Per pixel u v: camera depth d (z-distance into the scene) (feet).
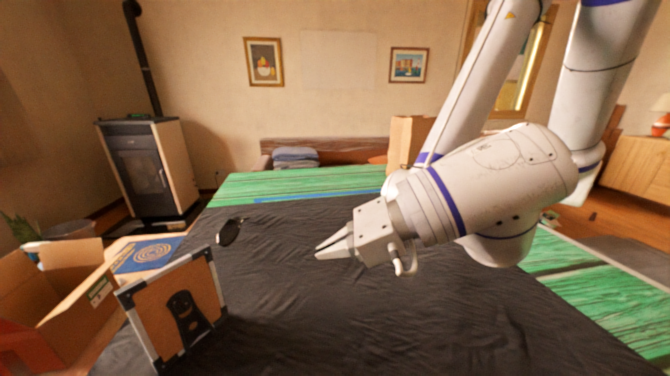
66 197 7.344
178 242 4.569
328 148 9.603
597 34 1.537
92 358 2.569
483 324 1.649
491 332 1.594
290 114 9.619
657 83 9.244
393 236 0.894
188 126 9.240
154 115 8.915
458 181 0.829
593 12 1.493
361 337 1.560
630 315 1.723
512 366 1.393
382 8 8.615
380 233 0.910
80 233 5.997
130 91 8.498
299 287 1.967
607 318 1.699
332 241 1.137
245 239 2.623
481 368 1.383
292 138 9.367
